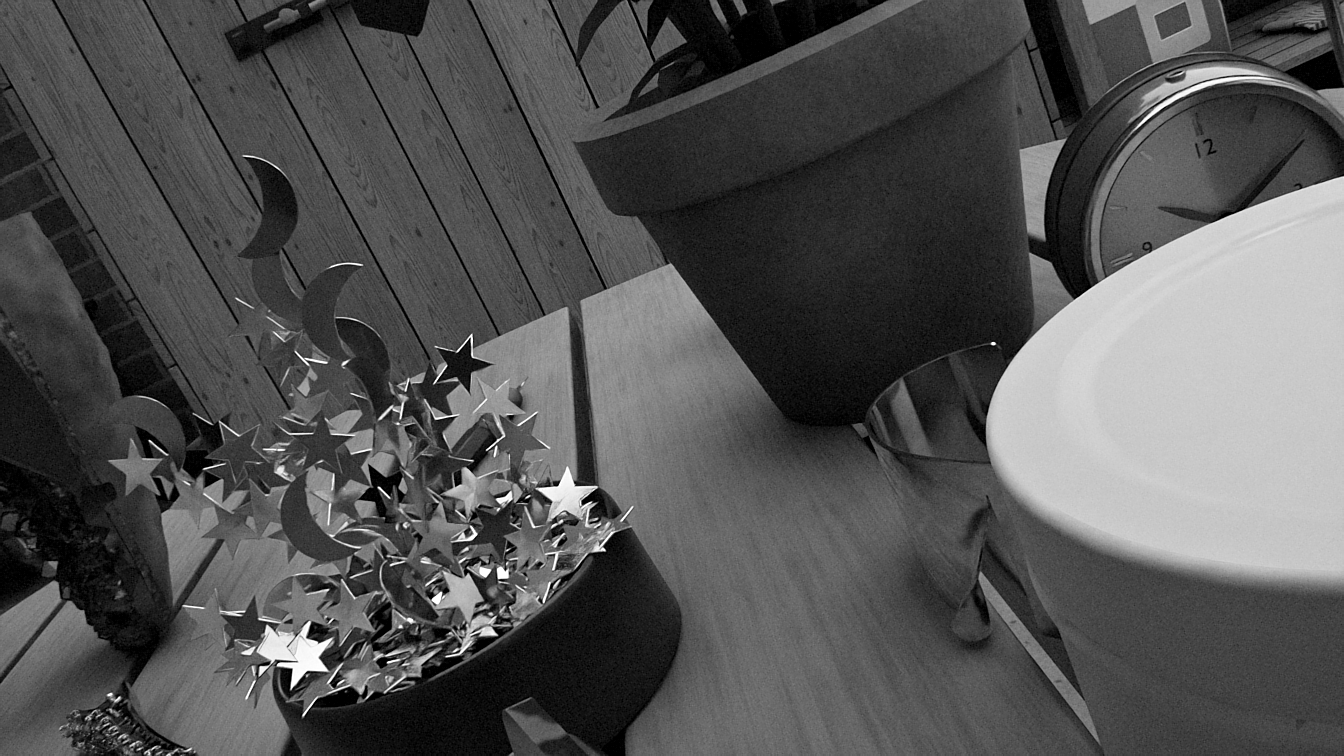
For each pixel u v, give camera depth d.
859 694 0.198
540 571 0.219
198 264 1.807
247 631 0.230
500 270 1.854
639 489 0.321
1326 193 0.145
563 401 0.429
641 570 0.235
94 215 1.770
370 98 1.757
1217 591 0.091
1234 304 0.132
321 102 1.752
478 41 1.747
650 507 0.307
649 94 0.336
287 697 0.224
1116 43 2.129
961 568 0.198
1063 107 2.428
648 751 0.209
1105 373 0.130
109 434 0.349
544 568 0.219
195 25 1.703
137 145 1.745
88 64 1.709
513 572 0.232
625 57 1.774
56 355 0.333
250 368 1.864
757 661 0.220
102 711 0.304
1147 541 0.097
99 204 1.766
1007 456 0.120
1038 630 0.210
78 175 1.750
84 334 0.346
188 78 1.724
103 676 0.370
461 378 0.220
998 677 0.187
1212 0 2.140
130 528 0.355
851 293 0.274
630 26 1.761
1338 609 0.084
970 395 0.227
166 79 1.721
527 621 0.208
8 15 1.671
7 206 2.382
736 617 0.238
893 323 0.278
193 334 1.839
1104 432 0.119
